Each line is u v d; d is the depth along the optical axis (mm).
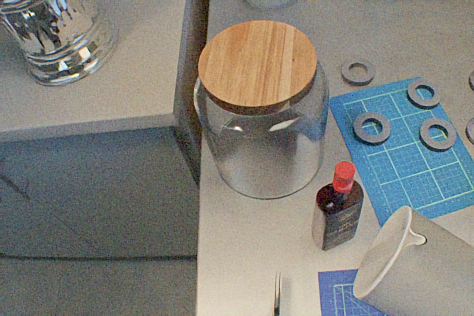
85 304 1395
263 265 531
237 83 442
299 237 545
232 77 447
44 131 666
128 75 685
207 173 615
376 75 675
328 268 517
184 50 744
